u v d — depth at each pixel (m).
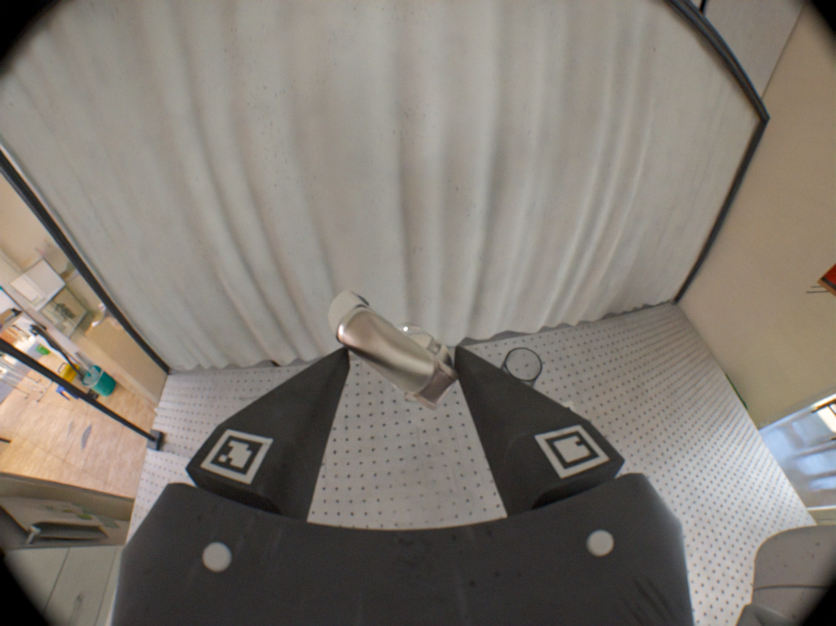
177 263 0.301
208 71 0.129
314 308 0.443
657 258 0.506
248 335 0.483
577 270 0.491
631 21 0.114
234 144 0.222
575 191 0.352
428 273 0.431
